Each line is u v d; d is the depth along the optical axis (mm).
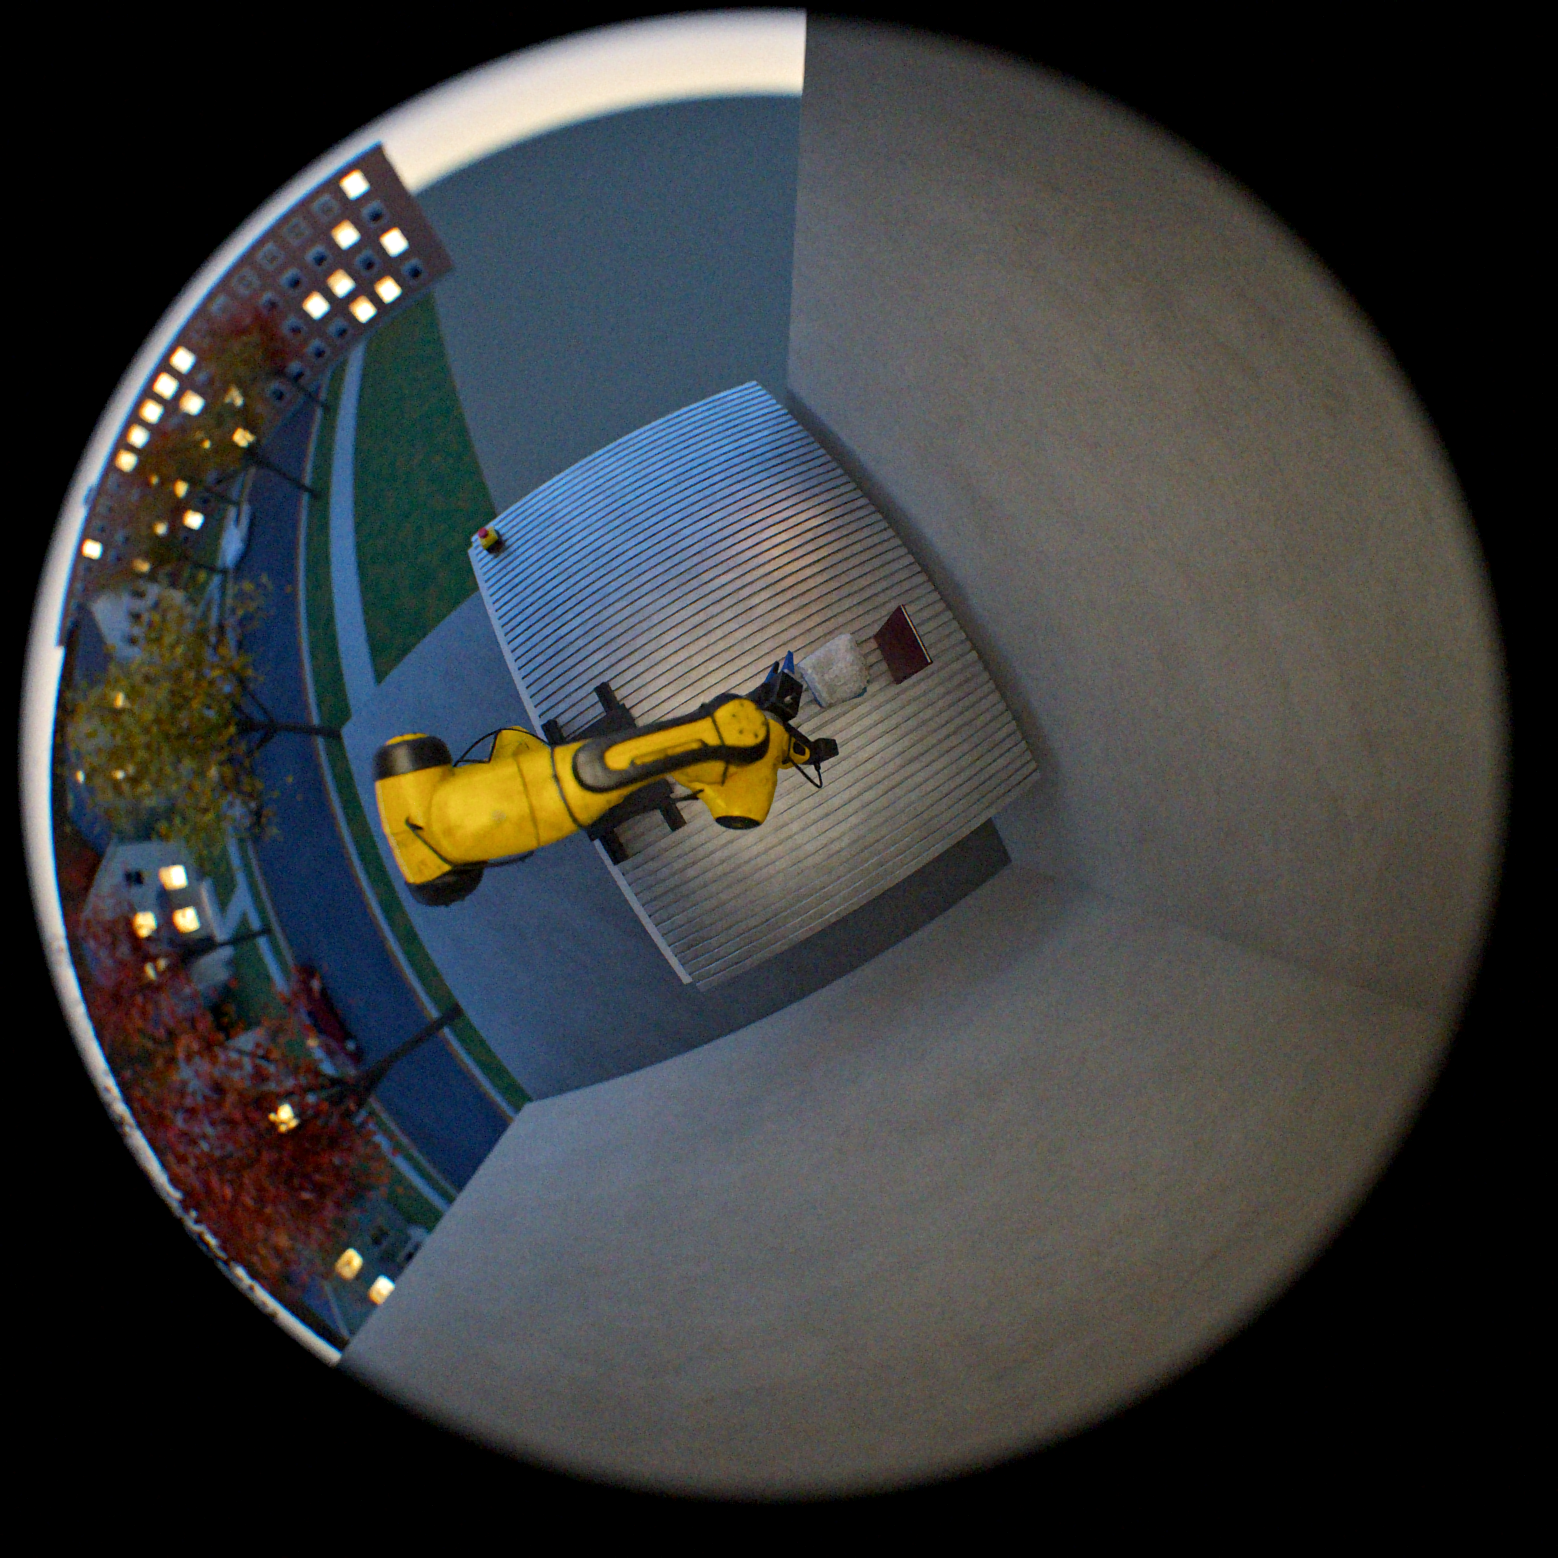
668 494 1101
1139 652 633
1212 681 477
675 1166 976
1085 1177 378
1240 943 529
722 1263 532
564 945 1806
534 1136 1366
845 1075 1138
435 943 1801
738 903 1054
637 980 1800
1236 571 335
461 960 1798
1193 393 227
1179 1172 239
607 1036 1785
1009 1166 518
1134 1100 458
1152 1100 424
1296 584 236
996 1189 480
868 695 1075
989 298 382
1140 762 764
